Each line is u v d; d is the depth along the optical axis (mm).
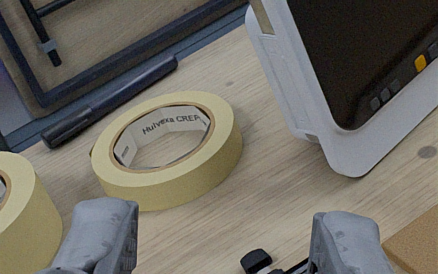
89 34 2233
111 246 155
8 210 557
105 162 610
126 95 708
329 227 169
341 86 513
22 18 2144
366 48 521
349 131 525
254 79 681
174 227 566
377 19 523
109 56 2275
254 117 639
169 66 723
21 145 2171
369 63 525
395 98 551
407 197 520
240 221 550
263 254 508
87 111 694
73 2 2190
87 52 2245
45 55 2197
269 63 542
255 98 659
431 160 540
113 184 586
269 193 563
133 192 580
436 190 517
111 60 2241
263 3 483
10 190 575
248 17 534
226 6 2384
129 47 2274
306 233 522
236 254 527
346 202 533
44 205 579
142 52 2264
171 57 724
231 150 593
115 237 159
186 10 2334
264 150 602
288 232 528
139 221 582
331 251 159
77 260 148
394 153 556
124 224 165
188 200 582
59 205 626
